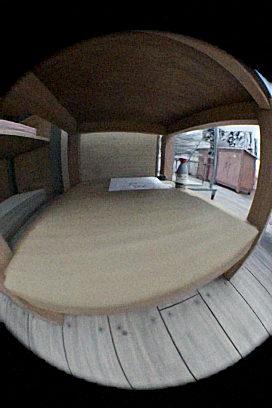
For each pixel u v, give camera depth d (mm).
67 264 85
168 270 90
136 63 93
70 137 470
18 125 145
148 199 261
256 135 1976
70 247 107
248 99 89
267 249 341
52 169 505
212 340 93
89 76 117
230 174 1757
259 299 134
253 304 133
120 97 275
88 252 105
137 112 431
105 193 298
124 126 545
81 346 85
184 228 154
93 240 123
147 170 829
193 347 93
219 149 1909
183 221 172
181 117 439
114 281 78
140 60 81
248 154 1321
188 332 143
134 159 767
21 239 141
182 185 460
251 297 164
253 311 109
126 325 176
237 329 85
